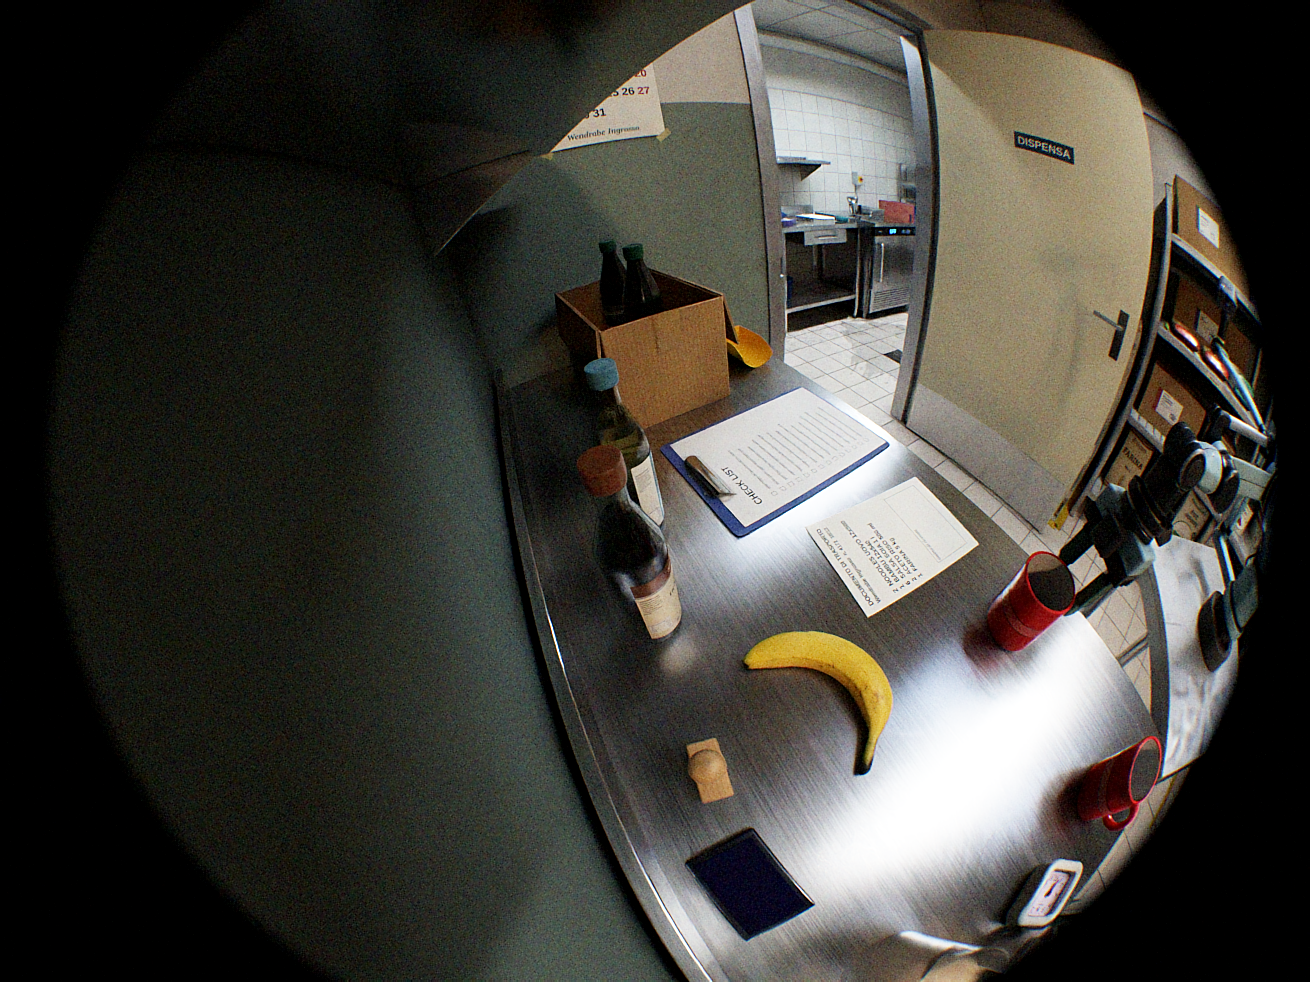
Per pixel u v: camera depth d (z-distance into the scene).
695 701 0.344
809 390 0.713
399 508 0.214
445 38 0.073
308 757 0.059
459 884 0.073
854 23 1.231
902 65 1.827
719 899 0.175
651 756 0.306
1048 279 0.798
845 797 0.237
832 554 0.444
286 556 0.096
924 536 0.430
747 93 0.684
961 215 1.025
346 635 0.114
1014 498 1.301
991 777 0.190
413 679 0.147
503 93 0.177
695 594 0.441
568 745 0.312
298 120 0.069
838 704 0.311
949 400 1.530
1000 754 0.204
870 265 2.643
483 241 0.726
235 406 0.083
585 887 0.147
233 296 0.080
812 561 0.445
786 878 0.181
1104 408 0.739
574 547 0.521
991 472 1.405
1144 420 0.683
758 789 0.264
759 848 0.211
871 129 2.481
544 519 0.569
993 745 0.216
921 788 0.217
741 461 0.592
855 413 0.645
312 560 0.112
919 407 1.733
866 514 0.478
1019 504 1.278
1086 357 0.761
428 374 0.374
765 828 0.232
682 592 0.445
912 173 2.916
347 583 0.131
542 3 0.070
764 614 0.406
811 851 0.203
